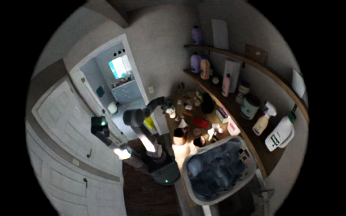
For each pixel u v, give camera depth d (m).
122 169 1.701
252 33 0.181
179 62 1.066
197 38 0.682
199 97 1.284
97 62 2.305
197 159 0.475
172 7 0.442
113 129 1.723
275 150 0.224
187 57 1.024
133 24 0.565
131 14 0.441
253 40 0.223
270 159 0.216
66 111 0.661
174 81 1.272
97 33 0.472
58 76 0.428
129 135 2.341
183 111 1.151
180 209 1.013
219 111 0.927
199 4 0.340
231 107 0.527
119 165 1.654
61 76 0.491
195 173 0.435
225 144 0.534
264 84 0.340
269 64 0.212
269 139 0.252
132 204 1.140
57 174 0.257
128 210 1.035
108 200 0.839
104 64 2.489
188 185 0.399
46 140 0.252
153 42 0.808
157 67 1.070
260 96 0.420
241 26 0.221
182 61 1.061
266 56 0.161
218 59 0.769
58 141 0.445
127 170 1.677
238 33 0.308
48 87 0.278
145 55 0.915
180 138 0.719
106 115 1.592
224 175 0.447
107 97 3.057
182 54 0.984
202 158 0.535
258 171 0.452
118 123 2.770
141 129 0.518
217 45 0.474
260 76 0.351
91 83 2.077
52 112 0.399
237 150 0.513
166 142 2.014
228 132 0.819
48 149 0.250
